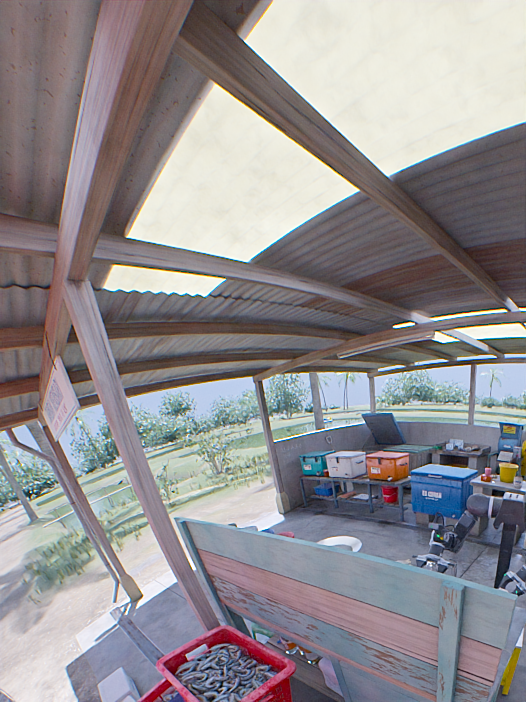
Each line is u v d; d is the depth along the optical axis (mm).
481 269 1176
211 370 2477
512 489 3106
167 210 412
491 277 1302
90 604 2806
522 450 4301
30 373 864
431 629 791
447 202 625
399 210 595
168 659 1127
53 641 2267
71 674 1935
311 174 439
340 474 3994
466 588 655
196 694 1071
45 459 1513
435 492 3543
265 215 569
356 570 779
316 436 4434
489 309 1930
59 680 1867
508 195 575
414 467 4903
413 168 463
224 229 578
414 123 315
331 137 308
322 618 1010
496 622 676
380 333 2226
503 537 1367
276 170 400
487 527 3982
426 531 3854
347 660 1112
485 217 717
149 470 968
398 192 543
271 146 321
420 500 3709
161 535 1144
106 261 436
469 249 986
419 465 4905
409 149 394
